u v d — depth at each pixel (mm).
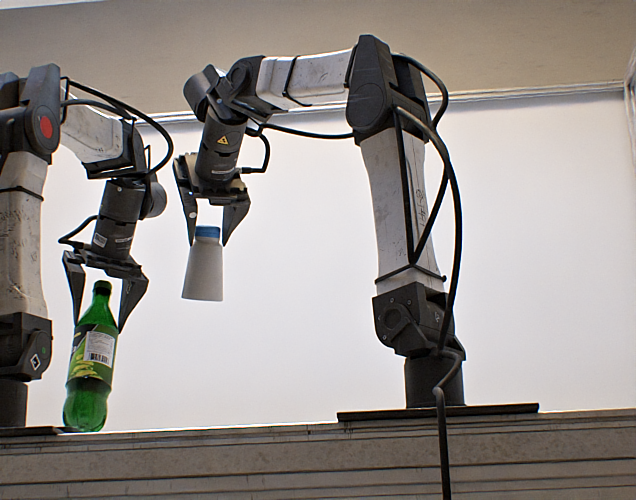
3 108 1329
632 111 2319
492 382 2172
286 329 2256
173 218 2370
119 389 2252
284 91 1399
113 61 3534
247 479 1066
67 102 1362
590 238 2251
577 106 2354
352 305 2258
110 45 3556
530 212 2284
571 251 2246
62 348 2297
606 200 2275
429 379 1134
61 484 1084
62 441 1102
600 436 1033
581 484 1038
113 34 3569
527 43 3391
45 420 2247
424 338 1139
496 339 2201
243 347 2254
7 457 1089
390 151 1248
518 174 2316
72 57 3556
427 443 1048
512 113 2366
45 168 1309
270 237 2330
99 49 3555
